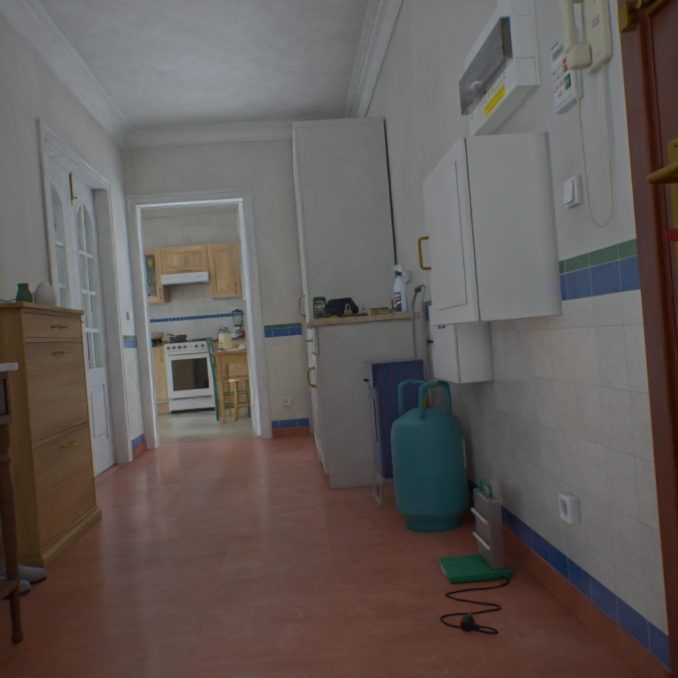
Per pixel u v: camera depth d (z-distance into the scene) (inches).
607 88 55.84
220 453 197.84
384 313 140.39
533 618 70.95
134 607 83.00
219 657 67.80
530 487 82.73
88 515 123.64
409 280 152.33
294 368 221.87
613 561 61.61
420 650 65.86
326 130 169.02
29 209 134.94
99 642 73.65
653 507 53.73
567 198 63.01
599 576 64.88
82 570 99.10
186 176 219.95
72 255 170.27
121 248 207.65
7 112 127.78
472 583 81.99
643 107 49.50
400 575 86.64
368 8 146.70
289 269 222.02
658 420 50.86
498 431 94.26
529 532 84.46
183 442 227.78
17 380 100.74
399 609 76.02
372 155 169.76
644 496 55.02
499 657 63.22
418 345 140.03
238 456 189.90
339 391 138.87
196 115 205.90
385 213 169.89
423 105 125.51
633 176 51.64
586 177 56.56
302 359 222.07
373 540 102.30
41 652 72.29
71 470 117.21
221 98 193.48
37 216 139.01
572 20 56.06
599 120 57.66
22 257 129.40
